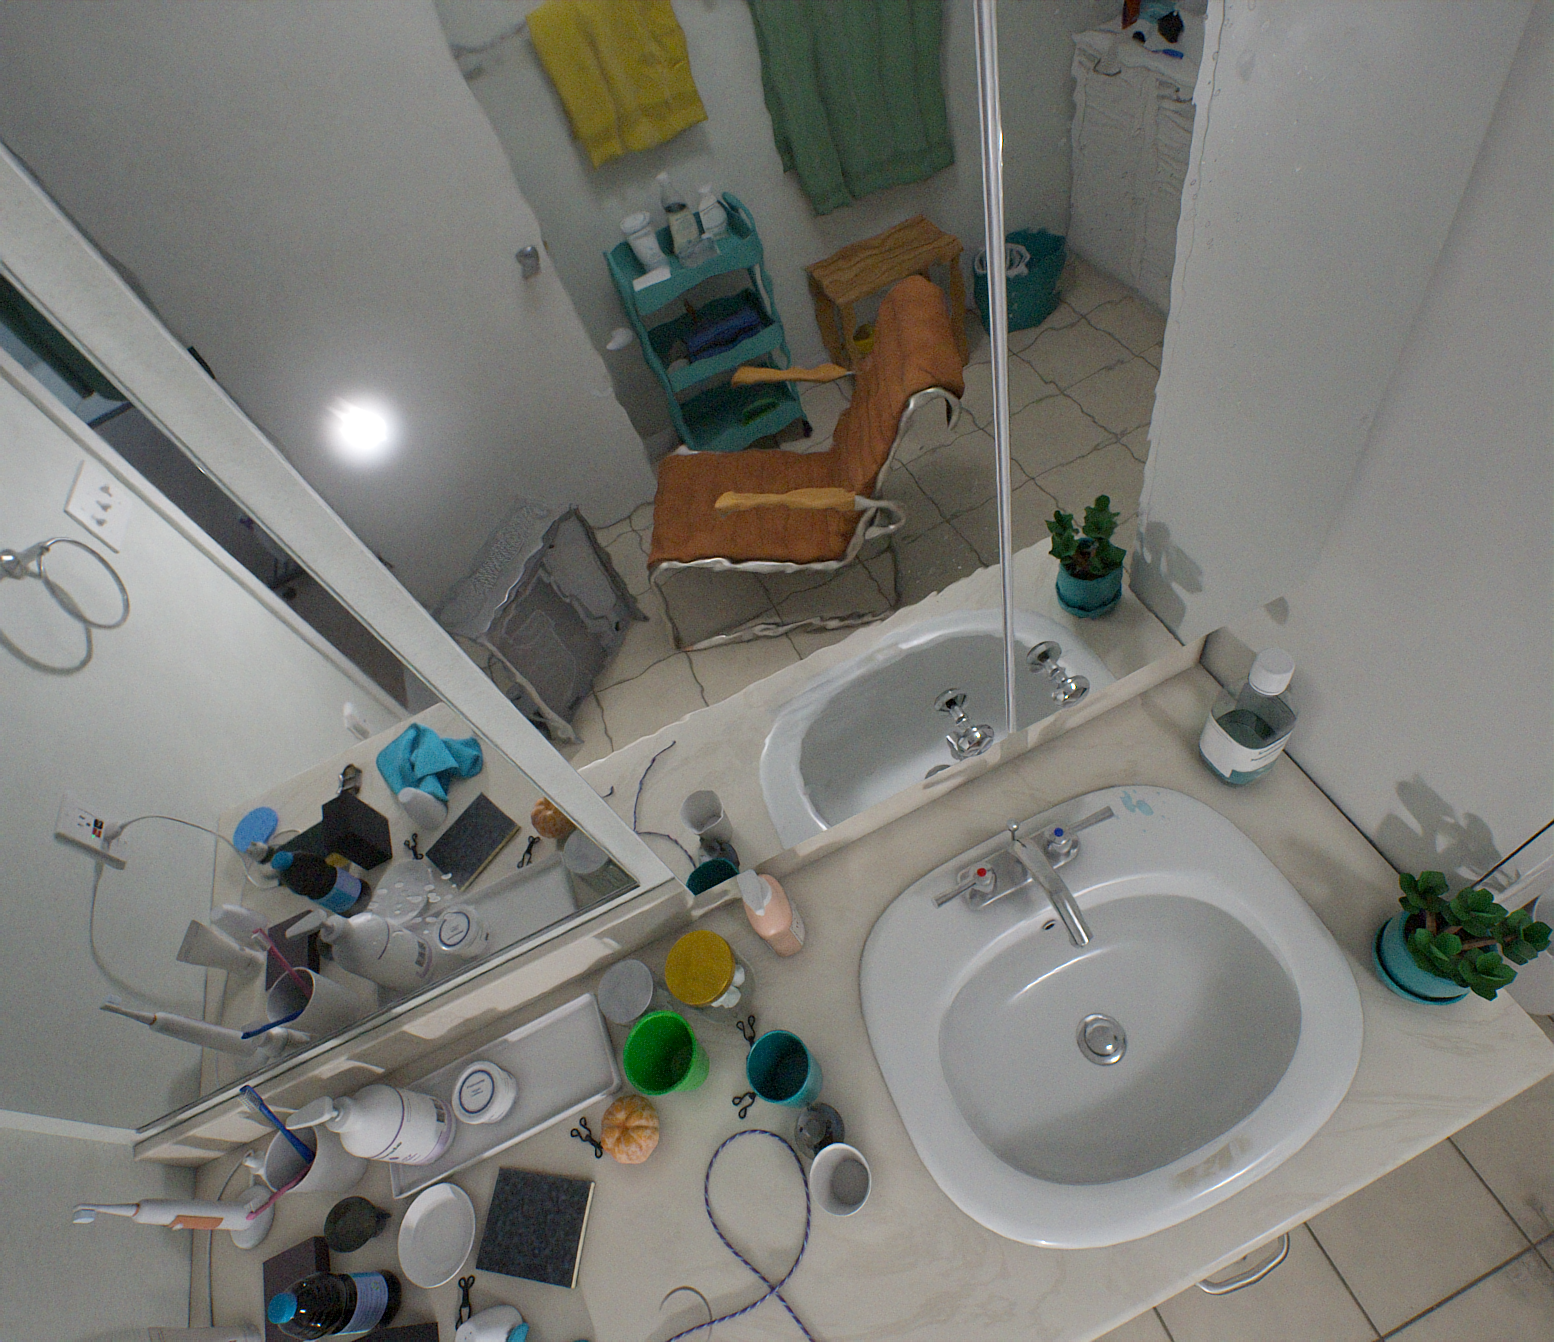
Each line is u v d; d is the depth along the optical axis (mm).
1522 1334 1193
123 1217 891
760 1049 858
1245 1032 914
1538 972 1320
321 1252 900
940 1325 744
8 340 356
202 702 538
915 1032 885
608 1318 811
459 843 759
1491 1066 749
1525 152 453
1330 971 818
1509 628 610
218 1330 837
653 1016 880
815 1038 922
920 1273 772
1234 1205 741
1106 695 1031
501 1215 881
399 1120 863
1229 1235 729
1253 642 943
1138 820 958
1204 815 942
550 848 822
